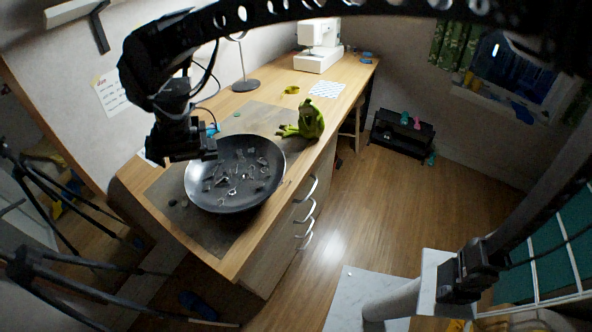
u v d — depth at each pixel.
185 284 0.983
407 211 1.300
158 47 0.167
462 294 0.297
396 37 1.263
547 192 0.129
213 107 0.857
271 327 0.846
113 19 0.408
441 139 1.588
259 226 0.470
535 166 1.119
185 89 0.245
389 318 0.615
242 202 0.501
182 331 0.786
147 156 0.308
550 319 0.379
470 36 0.908
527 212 0.160
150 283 0.872
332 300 0.938
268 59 1.261
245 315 0.887
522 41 0.072
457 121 1.401
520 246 0.741
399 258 1.076
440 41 1.059
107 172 0.582
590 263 0.294
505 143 1.221
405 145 1.640
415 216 1.267
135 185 0.556
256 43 1.097
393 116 1.594
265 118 0.773
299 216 0.842
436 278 0.387
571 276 0.354
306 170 0.589
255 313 0.898
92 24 0.358
